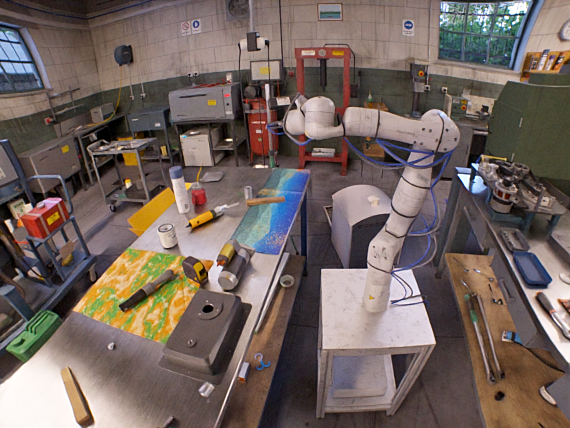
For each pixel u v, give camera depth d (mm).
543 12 2711
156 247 1260
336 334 1009
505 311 1492
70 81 3827
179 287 1042
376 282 1004
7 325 1506
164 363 764
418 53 3337
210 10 3560
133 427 584
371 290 1036
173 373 740
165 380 717
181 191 1445
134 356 779
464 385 1377
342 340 985
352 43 3482
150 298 993
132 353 788
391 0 3046
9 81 3084
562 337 703
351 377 1301
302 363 1650
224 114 3784
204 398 678
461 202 1759
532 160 1663
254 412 1210
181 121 4013
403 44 3325
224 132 4473
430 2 2934
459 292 1687
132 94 4495
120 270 1124
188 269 1041
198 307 866
